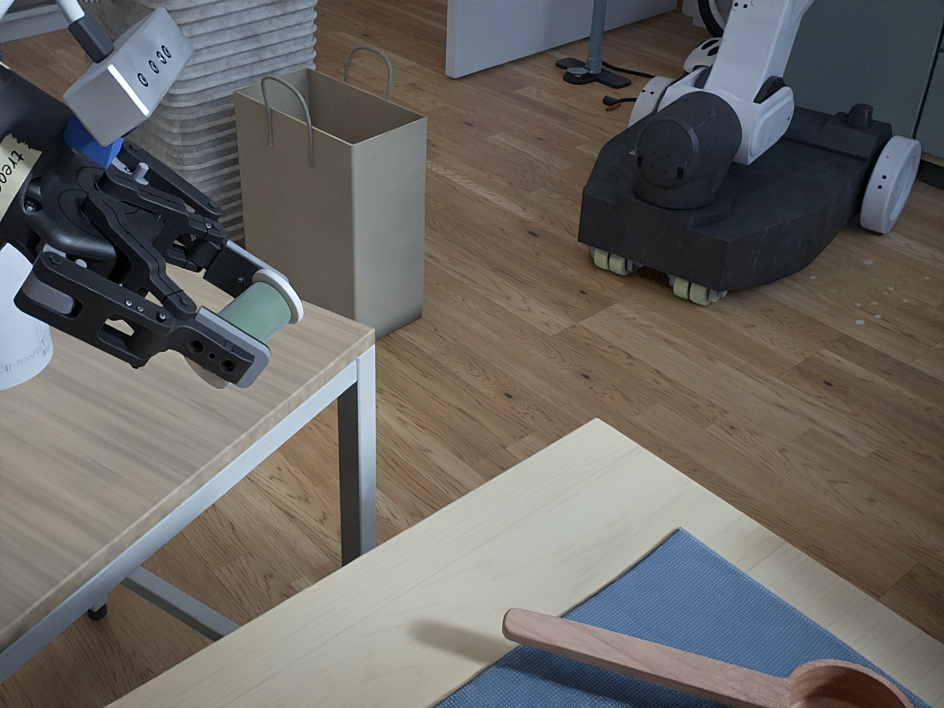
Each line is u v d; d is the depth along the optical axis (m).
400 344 1.945
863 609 0.486
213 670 0.460
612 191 2.077
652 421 1.758
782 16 2.033
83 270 0.433
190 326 0.459
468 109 2.848
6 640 0.640
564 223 2.322
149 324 0.437
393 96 2.926
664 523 0.532
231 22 1.953
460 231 2.294
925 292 2.083
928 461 1.673
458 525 0.532
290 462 1.678
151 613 1.428
